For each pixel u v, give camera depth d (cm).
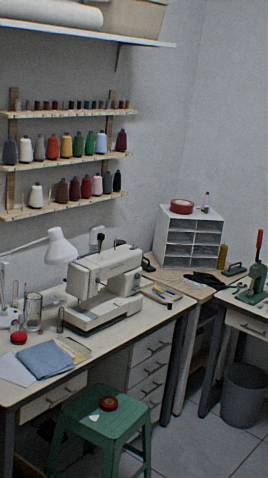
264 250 306.3
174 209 295.5
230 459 273.6
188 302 262.7
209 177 317.9
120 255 229.2
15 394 180.5
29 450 262.1
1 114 203.3
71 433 276.9
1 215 218.3
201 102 310.6
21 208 230.0
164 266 299.7
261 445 286.4
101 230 279.2
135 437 271.3
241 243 314.3
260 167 297.0
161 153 307.2
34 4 176.9
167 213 293.9
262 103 288.5
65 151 234.1
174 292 268.9
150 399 271.4
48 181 242.1
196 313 275.7
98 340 219.3
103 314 223.0
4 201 225.2
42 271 257.8
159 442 278.8
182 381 290.3
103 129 260.9
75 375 199.5
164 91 290.9
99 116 255.7
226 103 301.2
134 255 234.6
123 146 264.3
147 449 237.8
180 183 331.2
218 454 275.9
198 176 322.3
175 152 318.6
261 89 287.2
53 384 190.3
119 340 221.3
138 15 221.1
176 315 250.9
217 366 333.3
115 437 210.9
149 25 229.0
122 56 255.4
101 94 252.0
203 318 309.8
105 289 245.1
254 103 291.2
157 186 314.6
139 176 297.0
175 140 314.6
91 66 241.1
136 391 256.4
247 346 326.9
